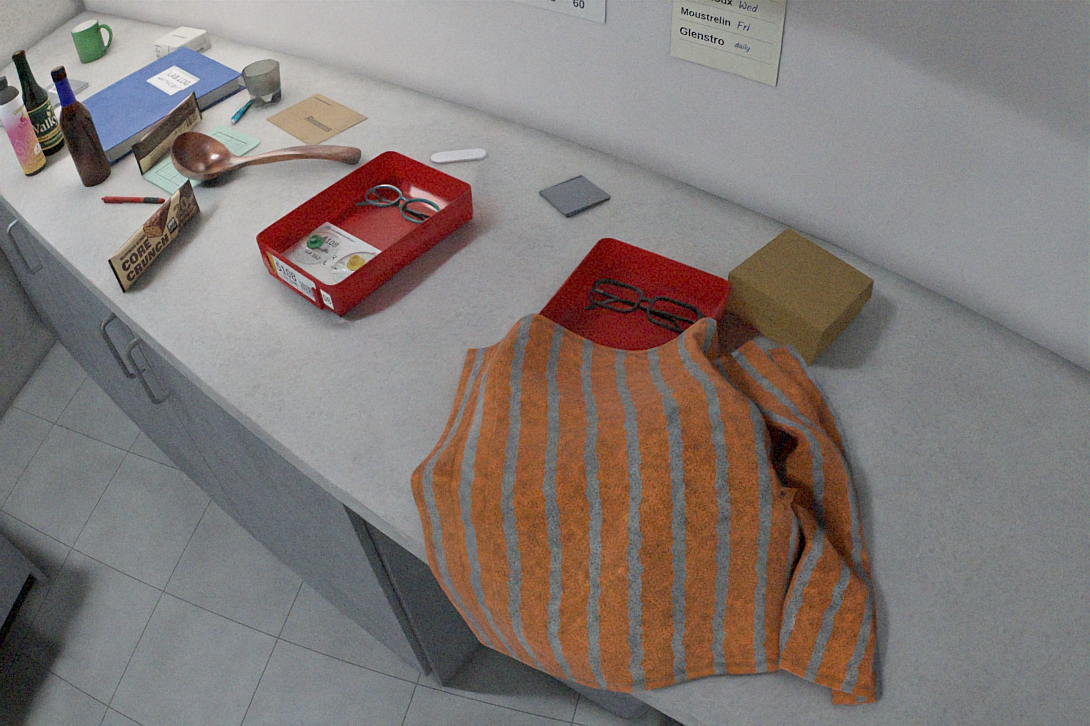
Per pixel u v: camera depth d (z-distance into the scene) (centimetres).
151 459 177.9
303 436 73.4
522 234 94.8
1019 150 67.2
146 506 167.7
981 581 58.4
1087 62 55.4
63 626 142.5
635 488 58.7
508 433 65.9
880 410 73.5
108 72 144.6
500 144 110.1
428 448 72.2
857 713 51.4
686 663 55.3
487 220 97.0
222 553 159.5
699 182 100.6
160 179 108.2
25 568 139.5
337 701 135.7
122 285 89.1
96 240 98.5
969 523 63.0
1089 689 48.3
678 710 53.9
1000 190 71.8
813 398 74.6
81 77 145.1
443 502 61.9
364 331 83.5
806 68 79.3
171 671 137.7
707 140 95.2
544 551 60.1
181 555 158.5
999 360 77.7
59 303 144.0
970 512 63.8
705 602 55.8
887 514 64.7
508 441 65.0
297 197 102.5
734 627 55.9
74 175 112.7
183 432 124.2
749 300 80.5
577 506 59.7
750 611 55.8
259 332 83.8
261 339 83.0
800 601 56.4
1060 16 54.6
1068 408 71.9
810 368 78.0
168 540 161.2
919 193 79.6
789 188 91.8
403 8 112.4
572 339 77.6
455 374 78.8
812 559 57.1
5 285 182.3
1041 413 71.7
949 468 67.7
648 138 101.2
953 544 61.6
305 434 73.5
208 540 161.7
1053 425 70.3
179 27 158.5
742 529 56.1
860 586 56.5
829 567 56.8
